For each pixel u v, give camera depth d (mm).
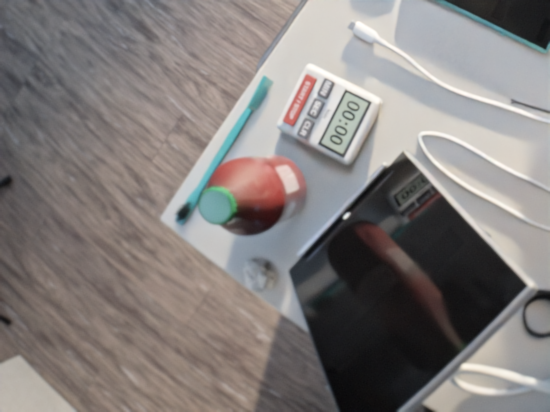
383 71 578
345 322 422
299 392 1312
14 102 1508
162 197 1436
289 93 578
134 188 1444
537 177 549
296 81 580
